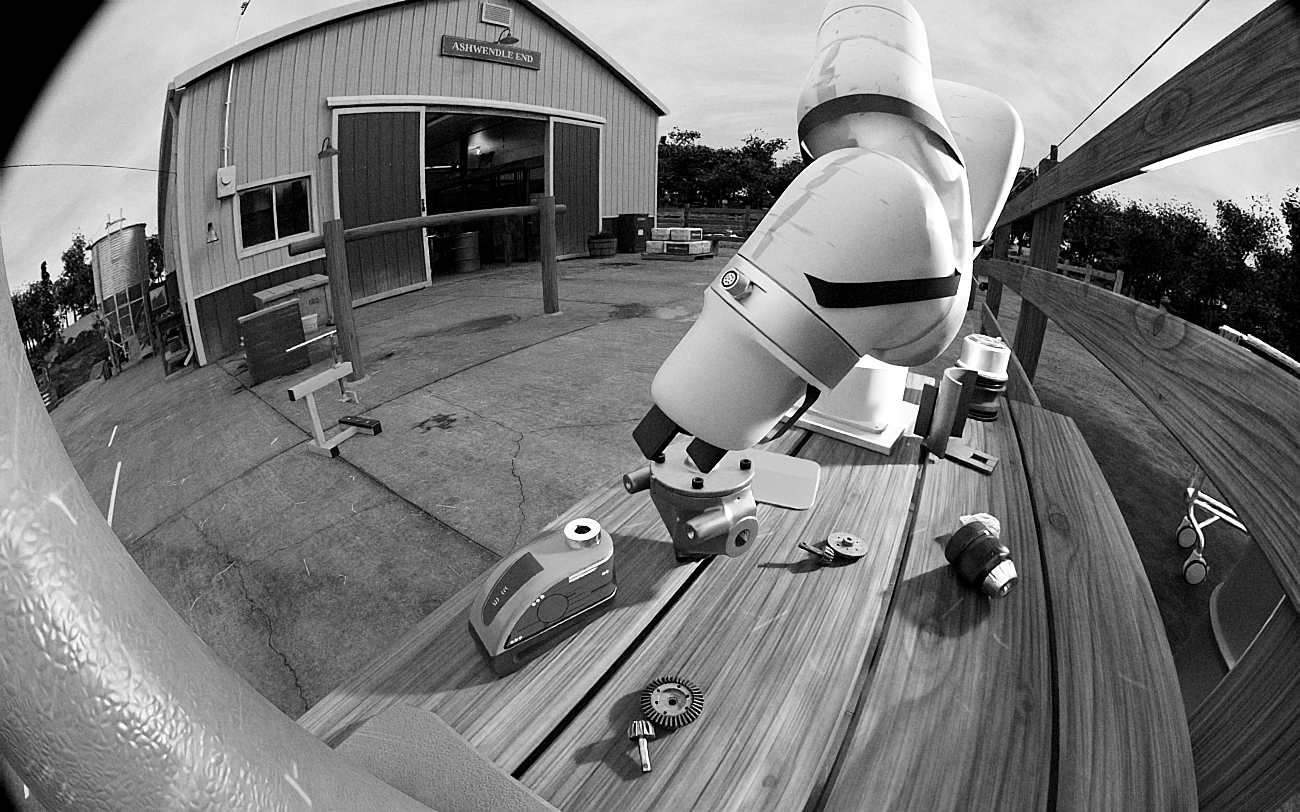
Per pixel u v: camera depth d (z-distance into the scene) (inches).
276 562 44.99
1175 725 7.45
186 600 35.58
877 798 7.86
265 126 128.95
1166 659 9.52
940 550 15.00
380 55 163.82
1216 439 10.90
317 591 42.15
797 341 7.36
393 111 191.98
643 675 10.77
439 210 416.19
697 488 12.17
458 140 364.35
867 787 8.11
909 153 7.67
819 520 16.48
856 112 6.92
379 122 188.47
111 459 66.17
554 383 99.07
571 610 10.88
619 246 431.44
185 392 114.77
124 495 52.27
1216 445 10.87
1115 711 8.52
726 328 7.64
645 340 130.43
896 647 11.48
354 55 149.63
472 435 76.81
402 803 4.69
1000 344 23.63
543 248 150.51
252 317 102.11
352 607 41.09
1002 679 10.19
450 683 9.96
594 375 103.58
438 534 53.11
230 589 39.30
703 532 11.77
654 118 408.32
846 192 6.44
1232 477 9.54
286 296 167.92
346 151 180.14
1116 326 23.05
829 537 15.17
